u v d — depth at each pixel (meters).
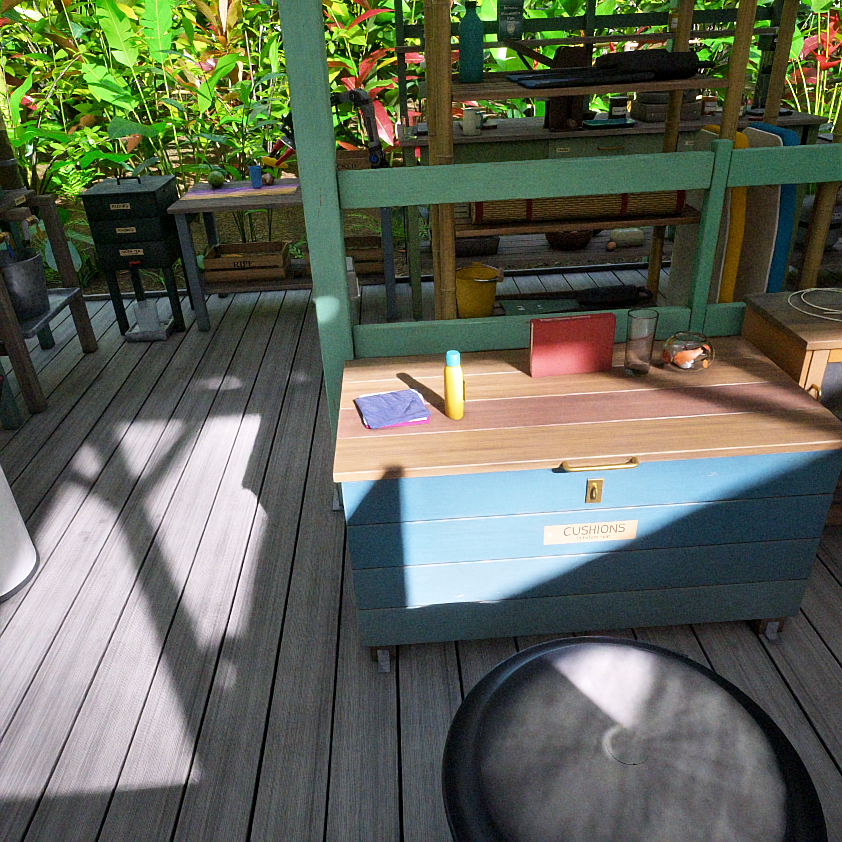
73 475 2.473
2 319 2.687
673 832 0.849
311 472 2.424
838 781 1.389
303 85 1.640
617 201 1.924
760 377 1.673
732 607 1.656
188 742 1.528
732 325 2.027
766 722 1.032
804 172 1.824
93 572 2.023
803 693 1.568
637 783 0.900
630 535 1.532
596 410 1.569
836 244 3.933
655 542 1.546
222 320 3.716
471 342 2.010
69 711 1.611
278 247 3.805
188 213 3.407
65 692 1.658
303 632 1.789
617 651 1.115
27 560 1.999
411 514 1.474
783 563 1.596
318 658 1.714
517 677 1.080
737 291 2.262
